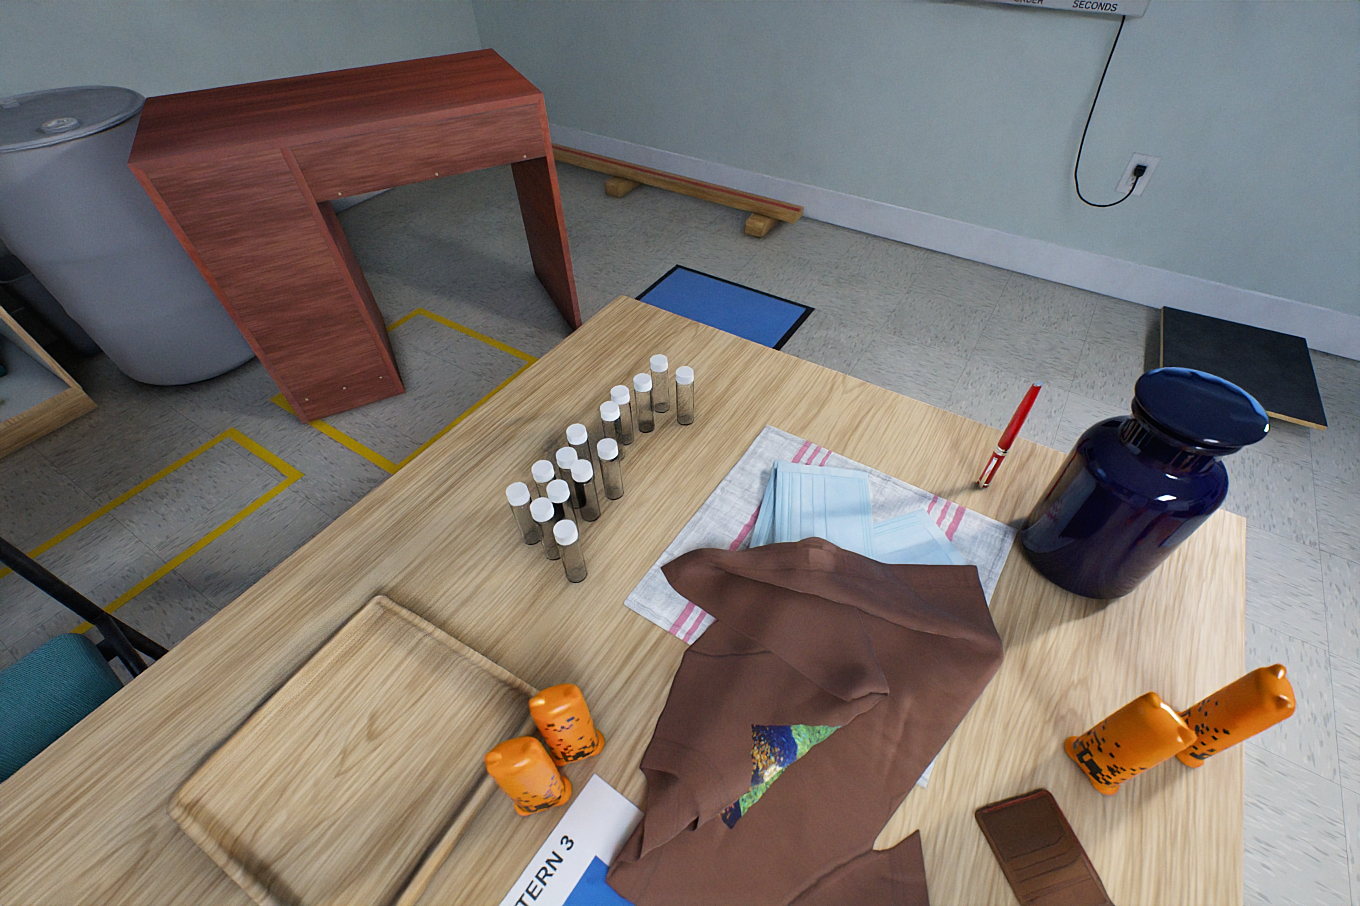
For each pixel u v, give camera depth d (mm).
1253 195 1826
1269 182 1789
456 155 1512
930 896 403
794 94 2365
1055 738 470
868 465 666
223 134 1344
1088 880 406
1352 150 1659
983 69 1990
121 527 1542
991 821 429
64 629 1350
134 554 1485
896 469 662
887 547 587
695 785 435
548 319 2146
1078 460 498
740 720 471
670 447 689
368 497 645
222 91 1554
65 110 1544
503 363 1978
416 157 1473
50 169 1443
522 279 2331
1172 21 1689
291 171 1374
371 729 474
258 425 1793
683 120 2694
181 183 1297
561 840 427
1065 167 2037
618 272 2357
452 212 2730
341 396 1789
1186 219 1950
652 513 625
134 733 482
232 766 457
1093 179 2016
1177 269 2048
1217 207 1889
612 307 884
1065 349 1989
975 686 492
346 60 2541
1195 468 443
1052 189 2098
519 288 2288
